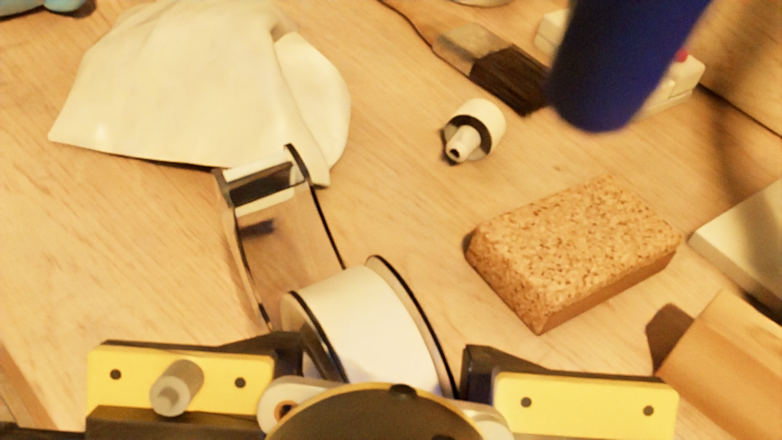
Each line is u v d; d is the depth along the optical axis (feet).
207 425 0.568
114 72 1.433
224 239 1.325
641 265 1.388
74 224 1.281
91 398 0.591
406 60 1.848
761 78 1.917
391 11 1.998
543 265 1.302
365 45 1.858
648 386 0.598
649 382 0.609
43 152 1.384
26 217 1.271
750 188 1.760
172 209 1.350
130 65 1.432
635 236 1.405
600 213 1.432
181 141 1.369
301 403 0.532
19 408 3.568
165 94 1.409
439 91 1.784
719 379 1.214
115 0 1.773
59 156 1.385
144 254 1.267
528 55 1.982
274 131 1.343
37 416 1.121
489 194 1.557
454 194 1.535
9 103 1.456
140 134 1.396
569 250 1.342
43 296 1.170
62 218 1.285
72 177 1.355
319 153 1.383
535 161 1.668
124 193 1.354
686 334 1.221
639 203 1.477
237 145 1.347
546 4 2.206
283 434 0.478
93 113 1.404
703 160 1.802
